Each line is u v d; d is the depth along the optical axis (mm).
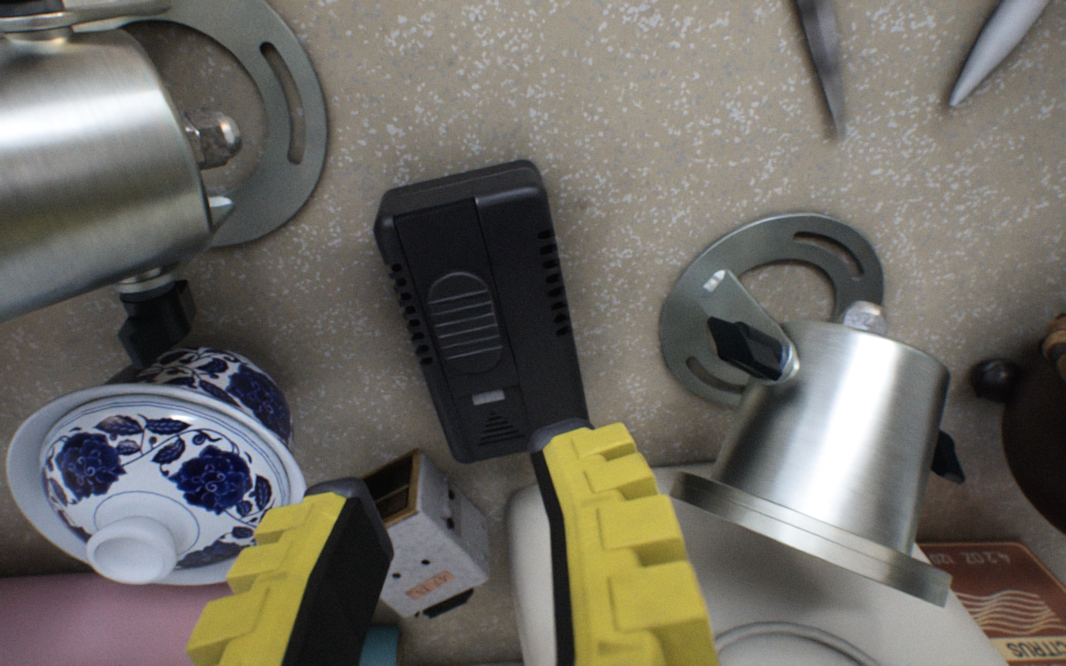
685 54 219
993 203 259
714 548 277
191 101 214
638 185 243
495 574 358
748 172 243
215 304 255
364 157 229
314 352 271
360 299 259
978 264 274
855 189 251
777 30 217
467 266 219
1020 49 227
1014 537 378
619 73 220
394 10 205
